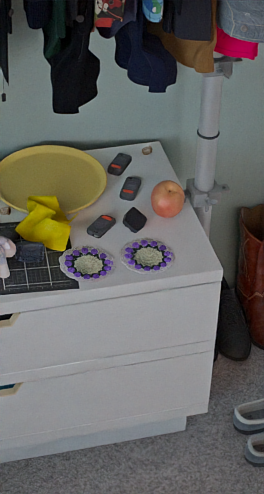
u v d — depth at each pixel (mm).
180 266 2640
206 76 2579
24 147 2971
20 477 2900
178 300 2661
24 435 2798
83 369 2714
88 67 2353
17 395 2709
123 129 3019
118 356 2718
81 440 2959
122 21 2318
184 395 2860
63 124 2961
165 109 3016
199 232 2734
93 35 2827
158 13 2245
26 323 2581
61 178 2854
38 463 2937
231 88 3030
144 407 2848
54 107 2366
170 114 3029
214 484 2907
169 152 3103
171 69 2394
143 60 2389
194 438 3020
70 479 2902
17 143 2958
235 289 3405
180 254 2672
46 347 2641
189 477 2921
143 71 2407
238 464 2958
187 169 3153
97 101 2946
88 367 2714
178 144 3094
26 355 2640
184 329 2722
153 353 2743
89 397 2776
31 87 2870
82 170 2881
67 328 2623
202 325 2730
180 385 2834
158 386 2816
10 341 2601
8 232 2679
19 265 2618
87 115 2963
